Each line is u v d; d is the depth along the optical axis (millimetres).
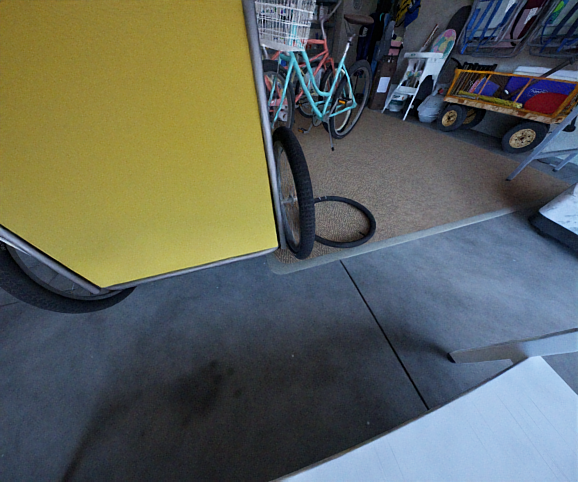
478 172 1332
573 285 649
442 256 771
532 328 548
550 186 1187
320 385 473
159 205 350
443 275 703
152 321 598
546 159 1557
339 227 907
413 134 2020
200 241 445
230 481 355
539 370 302
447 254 778
